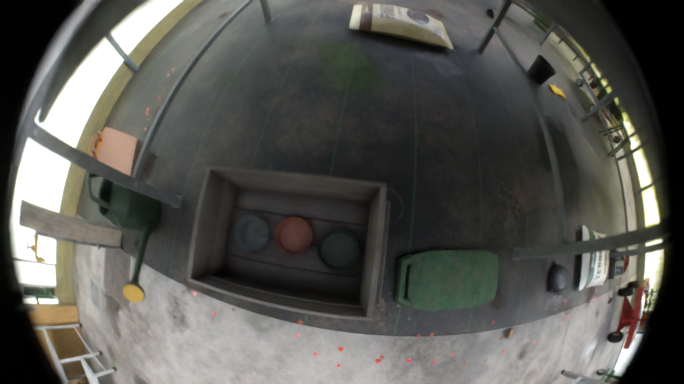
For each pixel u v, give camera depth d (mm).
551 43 1278
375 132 752
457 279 593
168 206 689
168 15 988
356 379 546
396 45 891
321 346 579
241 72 849
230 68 862
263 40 916
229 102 801
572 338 480
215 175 537
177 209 686
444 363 548
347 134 749
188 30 1062
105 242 533
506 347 540
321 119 766
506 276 618
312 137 747
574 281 578
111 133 590
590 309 505
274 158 729
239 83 828
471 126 768
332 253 643
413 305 586
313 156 729
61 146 135
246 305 609
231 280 558
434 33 823
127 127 814
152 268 626
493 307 592
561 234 403
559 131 802
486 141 752
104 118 836
